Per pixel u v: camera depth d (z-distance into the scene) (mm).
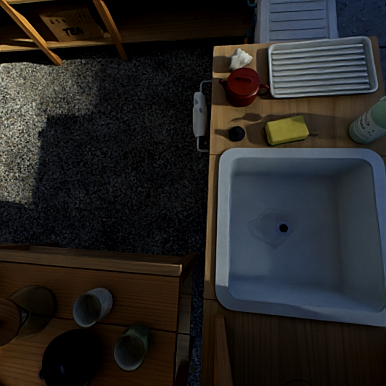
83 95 1572
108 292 518
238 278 640
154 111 1465
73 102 1568
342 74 592
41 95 1616
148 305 527
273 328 500
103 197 1394
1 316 450
